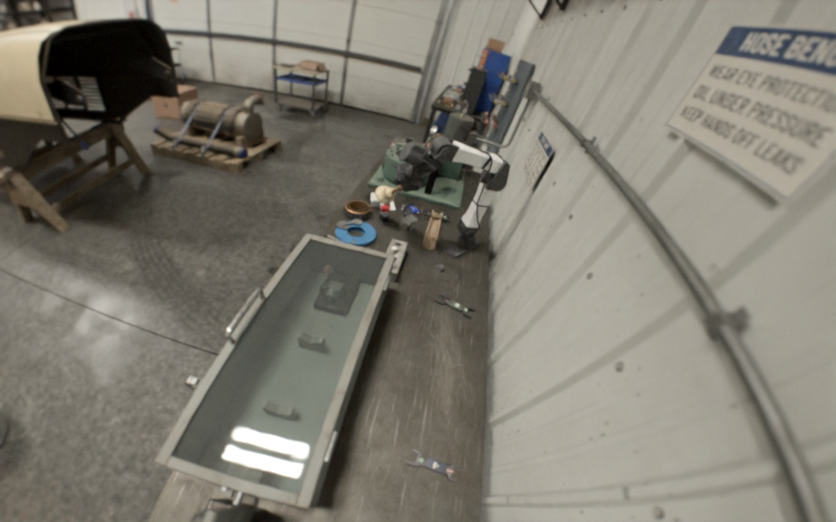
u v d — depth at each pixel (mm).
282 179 2764
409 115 4928
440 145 846
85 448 880
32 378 951
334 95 4731
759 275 254
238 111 2624
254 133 2821
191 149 2774
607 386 438
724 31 328
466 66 4281
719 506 205
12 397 849
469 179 1853
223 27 3806
